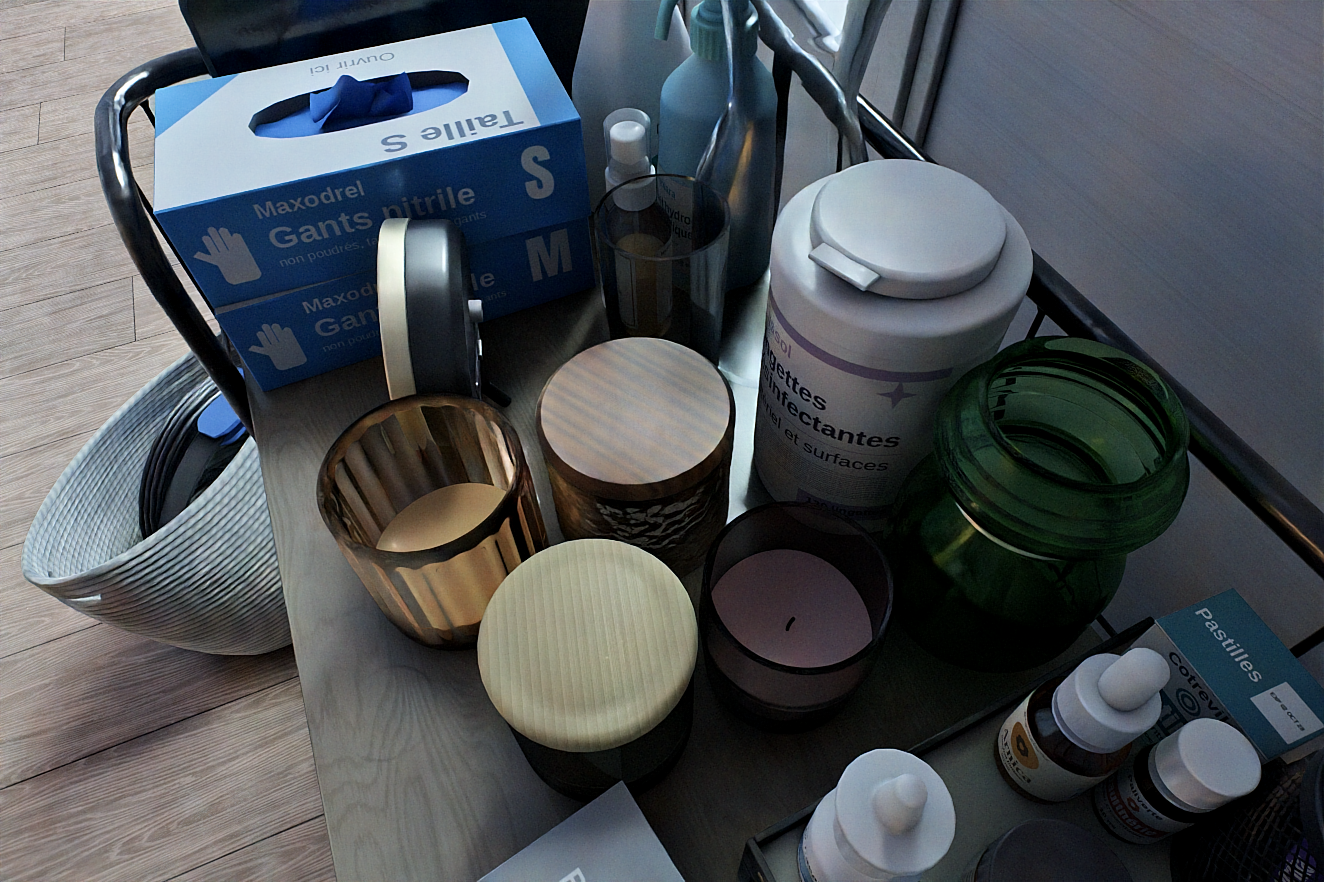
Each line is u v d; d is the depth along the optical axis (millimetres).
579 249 529
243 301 463
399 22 519
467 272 450
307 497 462
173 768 1044
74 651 1142
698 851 349
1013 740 291
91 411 1403
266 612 1027
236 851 988
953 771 309
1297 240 436
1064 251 592
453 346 390
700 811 358
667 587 322
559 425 368
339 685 396
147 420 1031
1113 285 561
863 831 221
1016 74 579
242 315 463
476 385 439
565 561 330
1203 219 483
